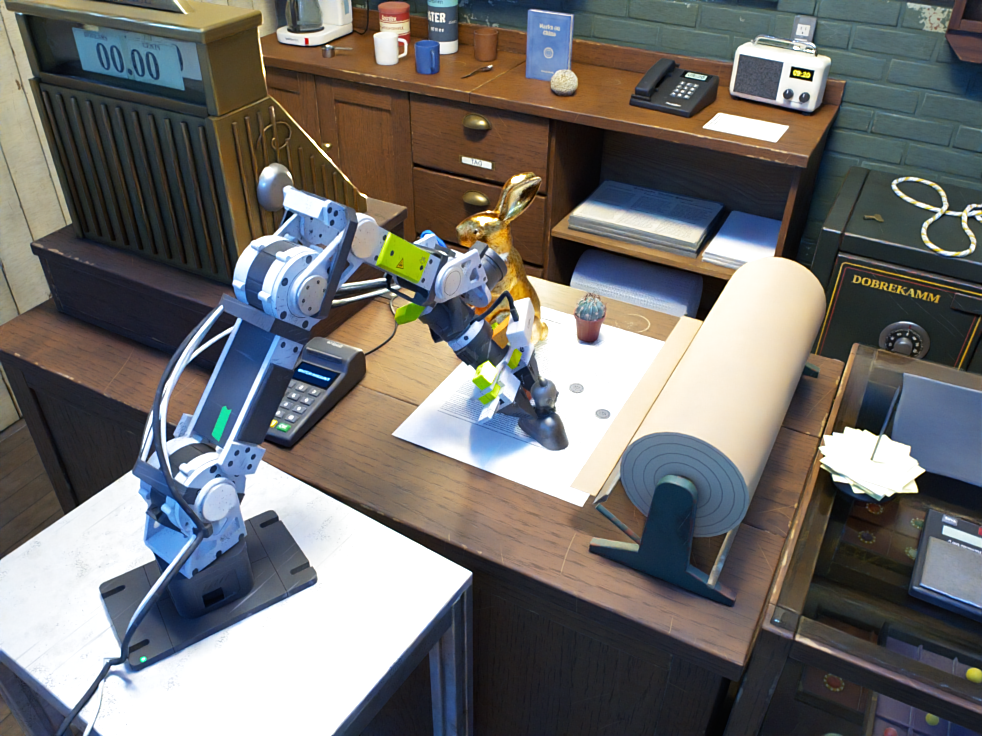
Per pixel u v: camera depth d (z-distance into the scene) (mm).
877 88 2355
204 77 1069
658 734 1066
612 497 1093
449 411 1233
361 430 1198
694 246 2479
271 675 833
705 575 958
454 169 2665
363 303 1463
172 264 1306
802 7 2338
